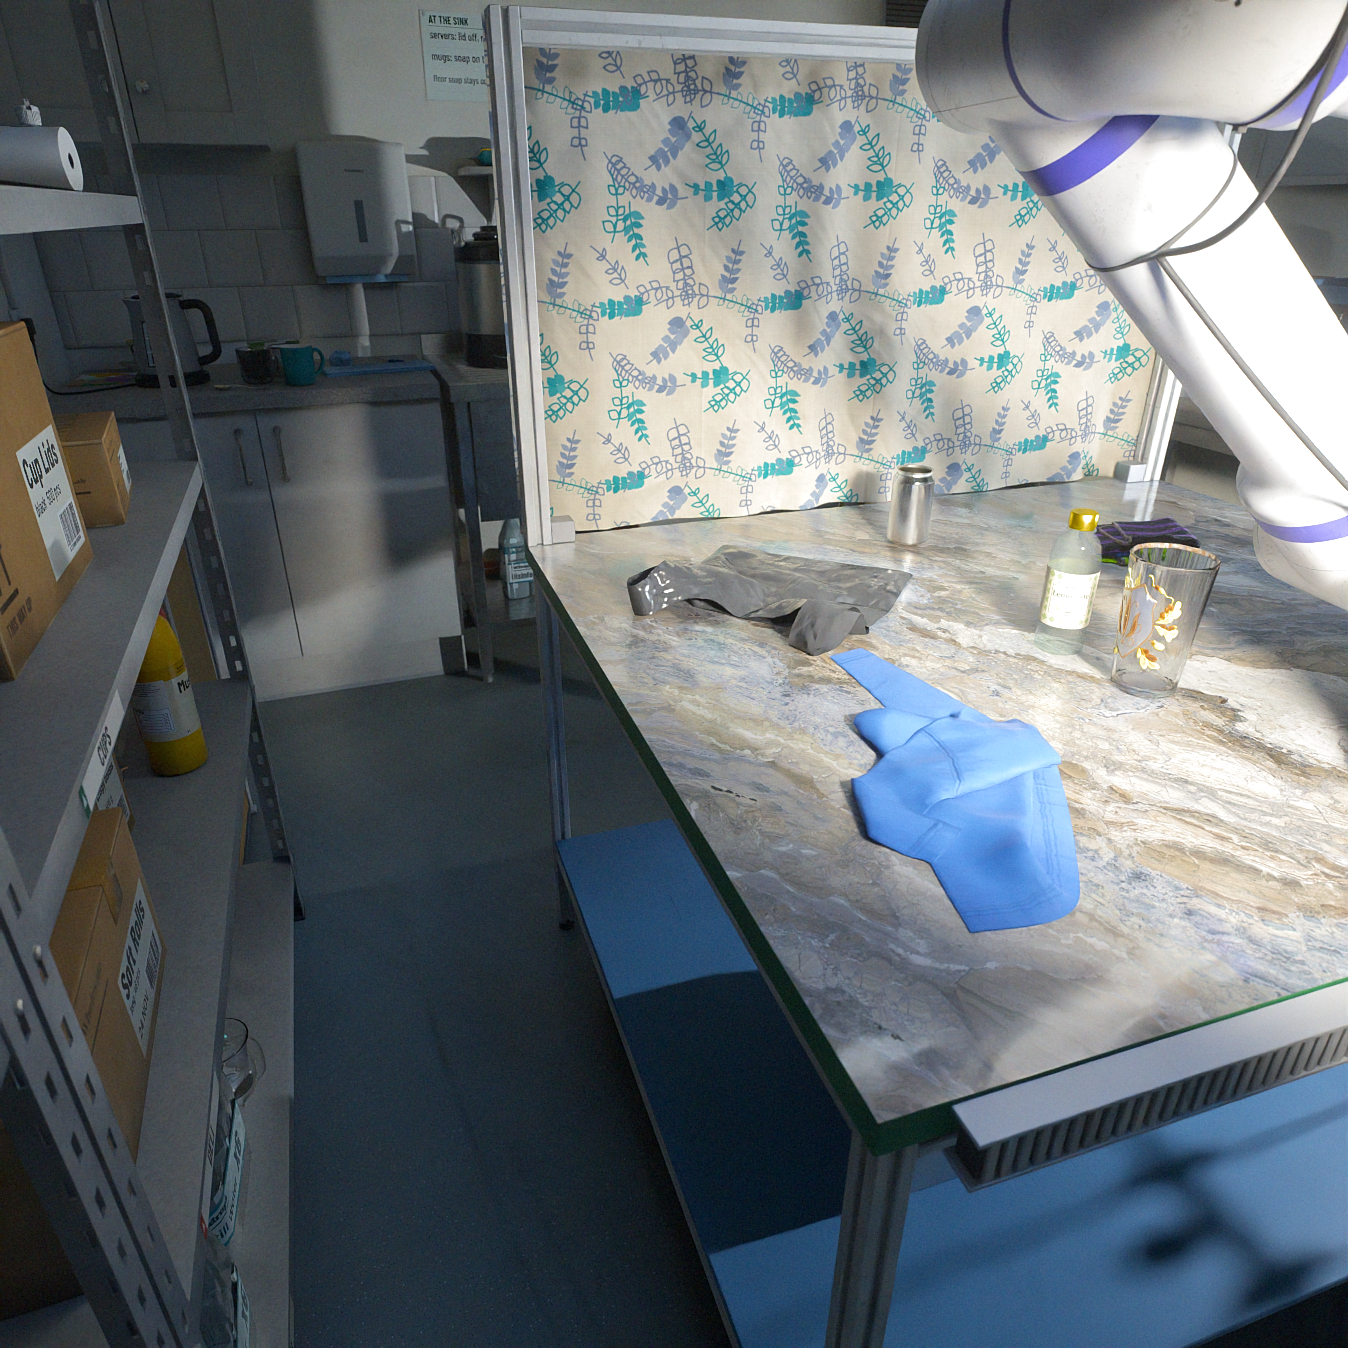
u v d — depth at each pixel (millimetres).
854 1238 665
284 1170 1270
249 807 2233
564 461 1539
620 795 2327
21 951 514
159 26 2235
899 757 909
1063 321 1732
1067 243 1665
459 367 2756
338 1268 1290
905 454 1737
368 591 2681
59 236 2534
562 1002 1721
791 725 993
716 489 1641
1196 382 801
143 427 2316
